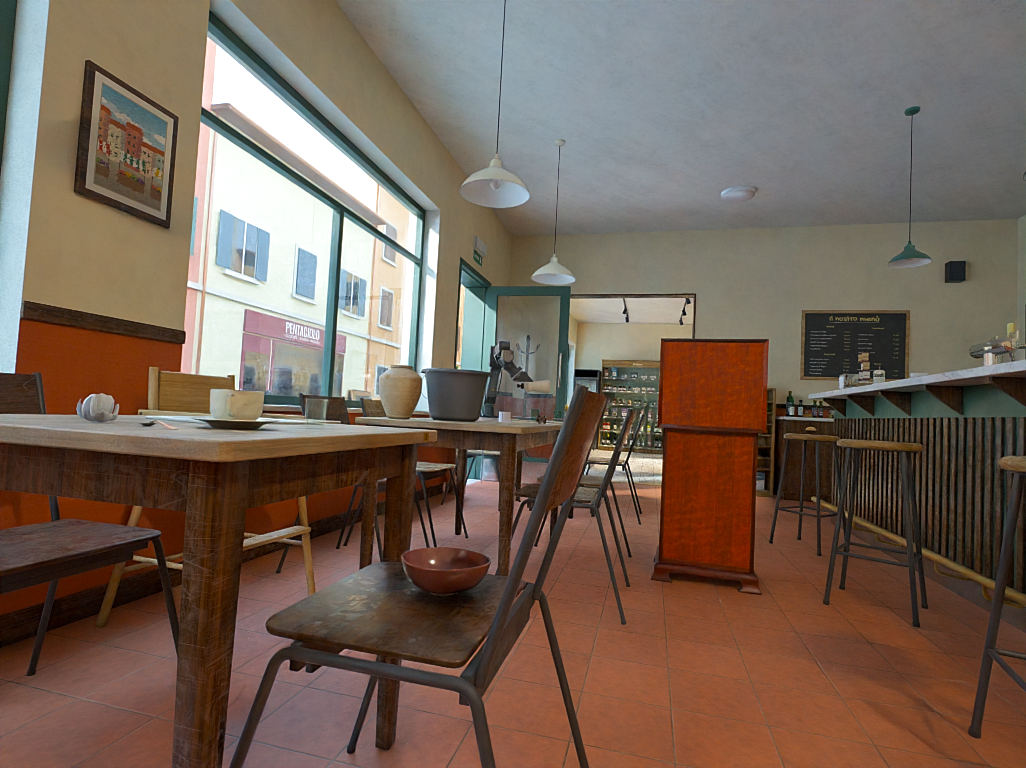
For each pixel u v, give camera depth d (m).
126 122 1.949
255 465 0.796
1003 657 1.959
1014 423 2.334
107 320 1.916
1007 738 1.431
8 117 1.725
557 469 0.718
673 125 4.331
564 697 1.102
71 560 1.191
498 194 3.039
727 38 3.323
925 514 3.038
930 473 2.996
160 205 2.094
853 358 6.133
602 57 3.558
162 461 0.756
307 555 2.105
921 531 3.070
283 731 1.300
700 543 2.667
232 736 1.270
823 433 5.787
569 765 1.228
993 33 3.169
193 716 0.706
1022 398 2.206
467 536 3.357
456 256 5.261
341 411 2.889
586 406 0.768
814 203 5.692
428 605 0.932
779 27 3.209
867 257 6.166
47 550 1.135
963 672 1.818
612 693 1.559
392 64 3.743
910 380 2.857
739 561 2.611
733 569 2.617
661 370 2.732
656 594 2.467
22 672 1.507
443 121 4.450
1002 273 5.826
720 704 1.529
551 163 5.094
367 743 1.270
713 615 2.235
